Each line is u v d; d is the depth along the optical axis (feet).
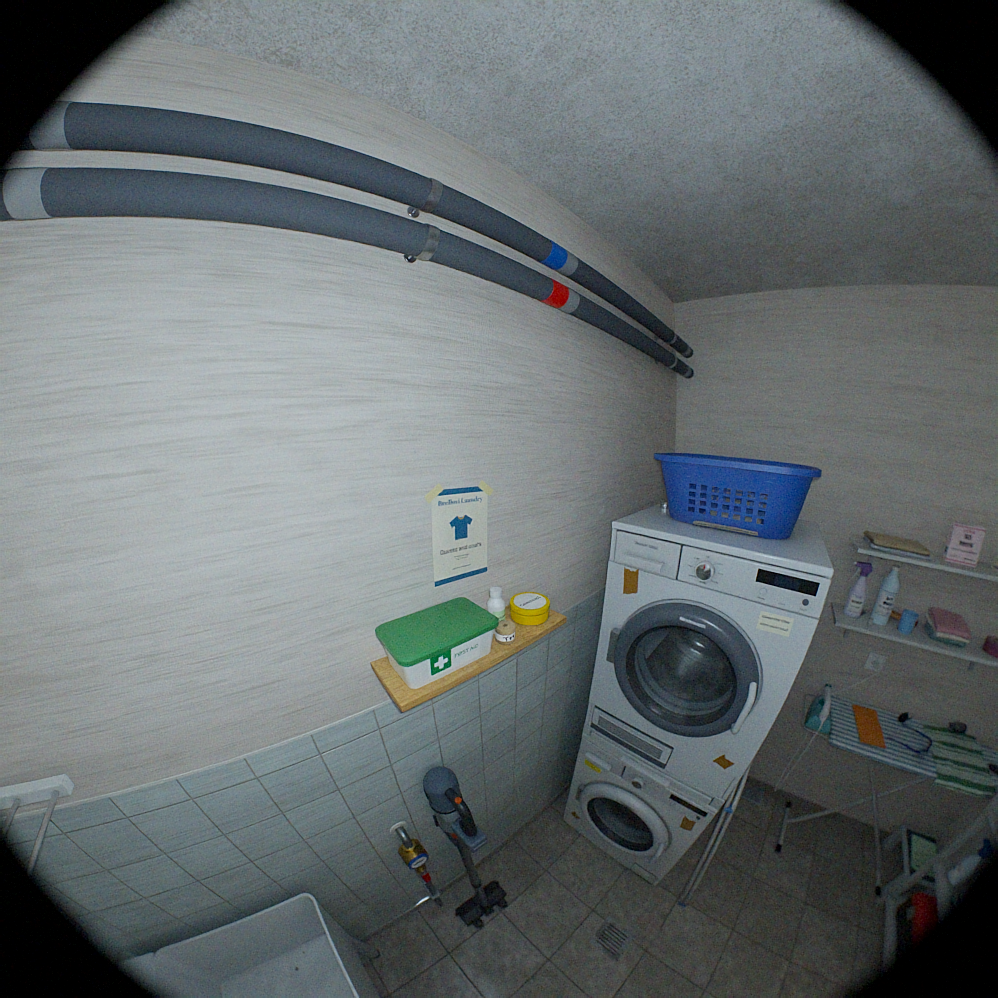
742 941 1.589
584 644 3.901
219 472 1.221
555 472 2.926
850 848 2.114
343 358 1.554
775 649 1.911
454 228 1.807
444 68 0.979
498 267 1.780
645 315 3.213
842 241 1.818
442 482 2.135
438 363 1.960
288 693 1.549
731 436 4.336
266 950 1.006
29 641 0.541
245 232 1.022
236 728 1.313
